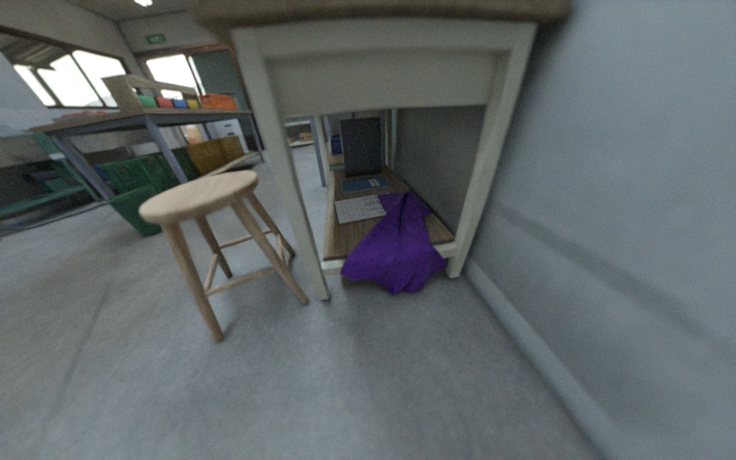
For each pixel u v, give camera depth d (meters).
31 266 0.909
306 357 0.474
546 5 0.235
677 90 0.171
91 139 1.884
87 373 0.439
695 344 0.177
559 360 0.342
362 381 0.419
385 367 0.442
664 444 0.202
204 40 2.905
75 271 0.841
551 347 0.358
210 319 0.480
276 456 0.315
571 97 0.273
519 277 0.432
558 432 0.306
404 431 0.337
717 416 0.164
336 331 0.534
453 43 0.279
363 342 0.501
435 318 0.543
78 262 0.911
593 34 0.229
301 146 3.981
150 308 0.625
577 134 0.274
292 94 0.321
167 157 1.182
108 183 2.038
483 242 0.557
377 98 0.344
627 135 0.217
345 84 0.324
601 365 0.271
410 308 0.581
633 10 0.189
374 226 0.662
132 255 0.934
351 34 0.259
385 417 0.358
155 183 1.250
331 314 0.585
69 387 0.410
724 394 0.159
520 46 0.285
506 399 0.360
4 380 0.422
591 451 0.279
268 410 0.377
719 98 0.147
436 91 0.348
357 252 0.552
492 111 0.361
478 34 0.274
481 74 0.337
